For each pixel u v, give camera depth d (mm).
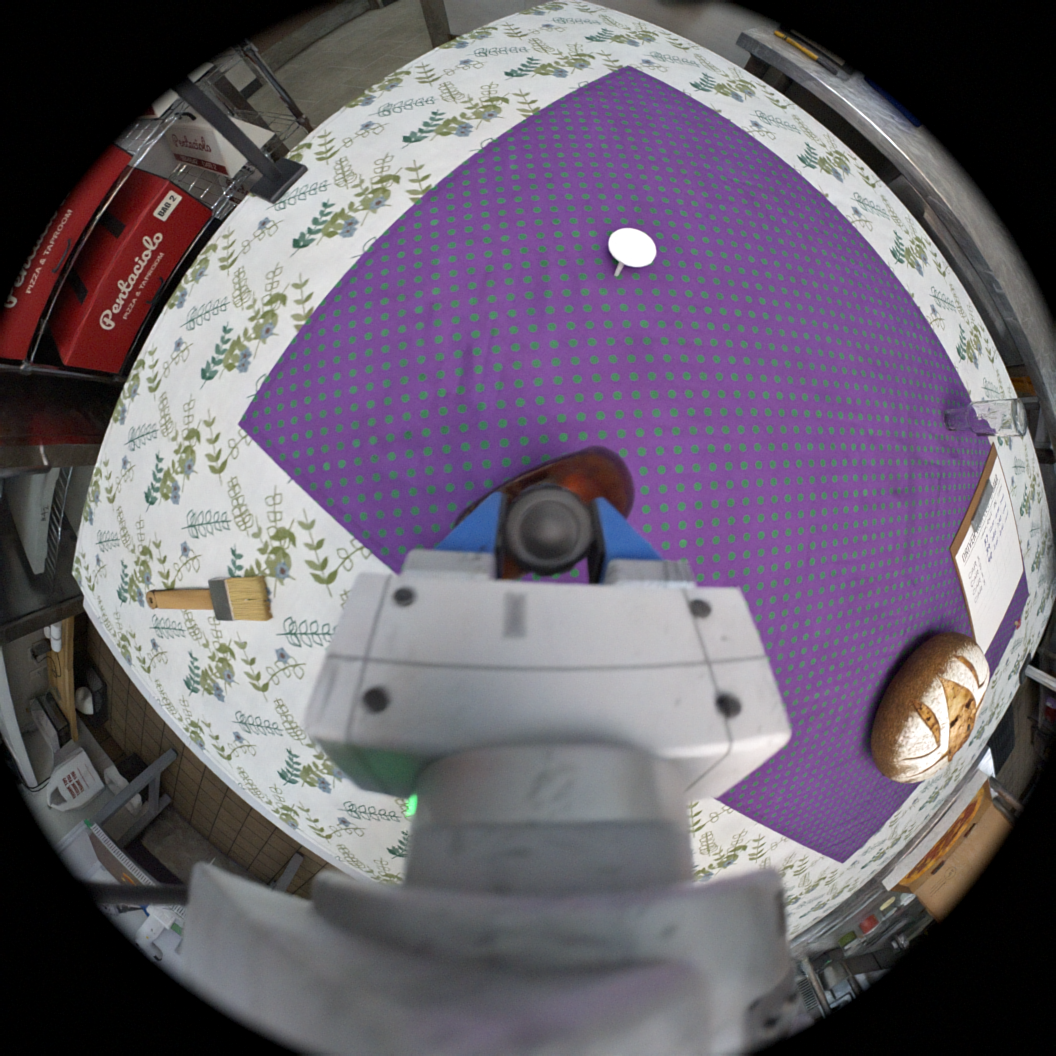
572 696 86
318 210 316
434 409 347
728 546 358
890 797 412
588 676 90
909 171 255
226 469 357
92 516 369
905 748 294
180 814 1534
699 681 89
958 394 321
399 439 351
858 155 543
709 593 111
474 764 69
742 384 337
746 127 284
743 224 311
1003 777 1518
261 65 306
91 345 513
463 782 67
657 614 105
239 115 577
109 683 1409
